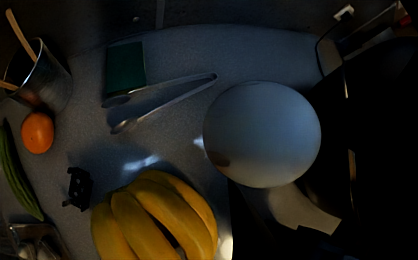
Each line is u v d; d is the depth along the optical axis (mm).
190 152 205
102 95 183
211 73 224
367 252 448
